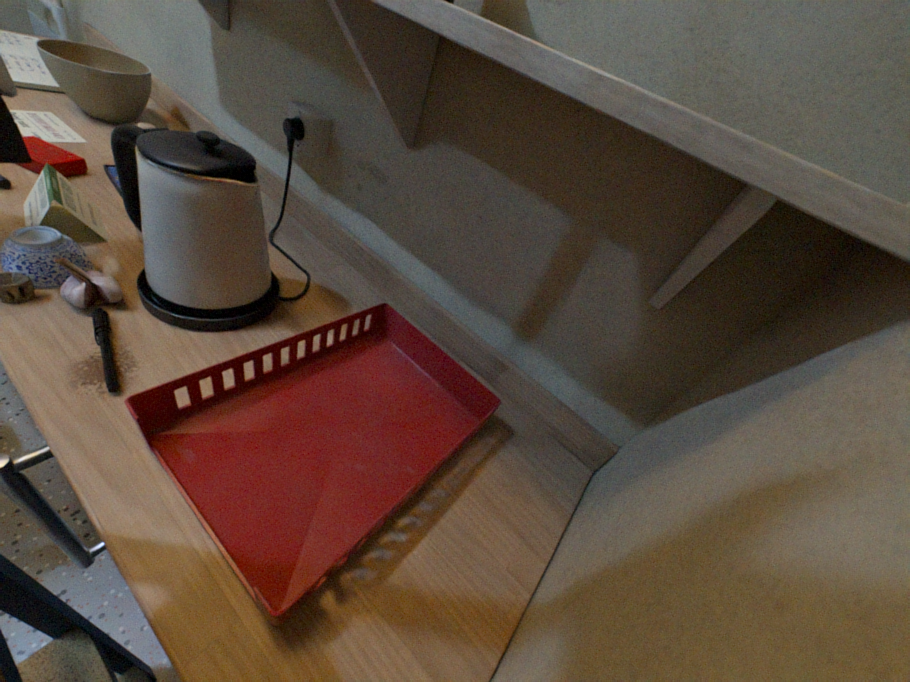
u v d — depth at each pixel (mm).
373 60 432
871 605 118
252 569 331
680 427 386
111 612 907
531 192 485
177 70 905
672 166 385
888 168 300
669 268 421
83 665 513
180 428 398
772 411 252
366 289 707
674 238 407
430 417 528
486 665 342
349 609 337
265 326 551
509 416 591
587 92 238
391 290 696
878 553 127
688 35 342
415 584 371
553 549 450
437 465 410
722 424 305
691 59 347
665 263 421
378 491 423
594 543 362
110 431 376
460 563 400
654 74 367
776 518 179
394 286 687
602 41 382
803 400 230
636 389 496
